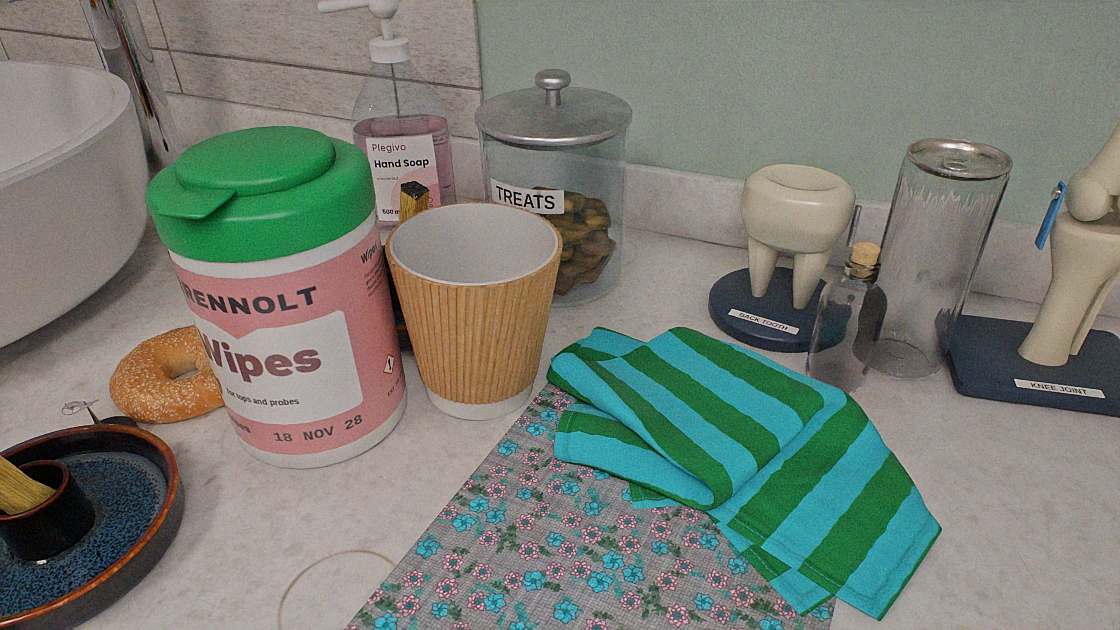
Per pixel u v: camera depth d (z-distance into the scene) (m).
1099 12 0.463
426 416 0.466
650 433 0.408
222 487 0.419
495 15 0.634
